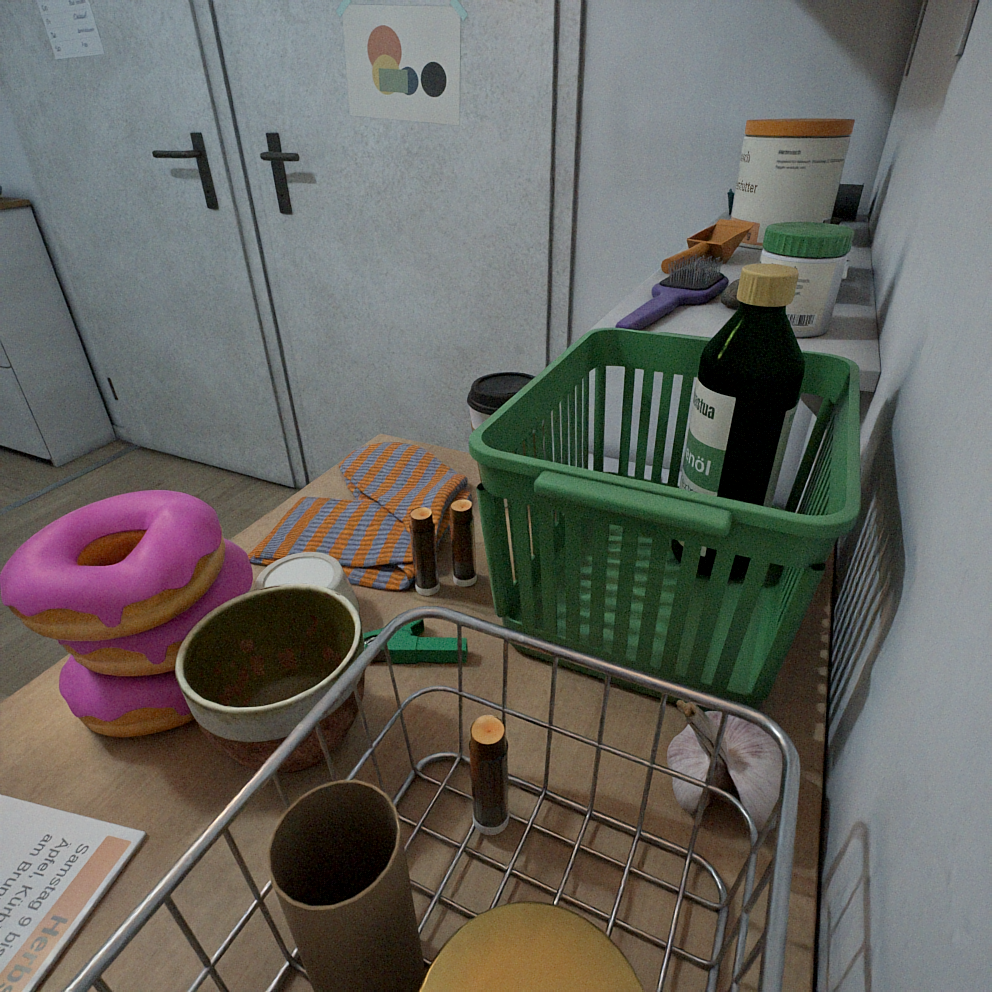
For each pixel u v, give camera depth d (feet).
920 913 0.559
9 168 7.095
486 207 4.850
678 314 2.042
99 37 5.618
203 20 5.162
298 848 0.726
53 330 7.672
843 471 1.013
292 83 5.044
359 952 0.662
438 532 1.642
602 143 4.378
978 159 1.062
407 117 4.775
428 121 4.721
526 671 1.289
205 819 1.032
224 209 5.945
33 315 7.437
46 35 5.861
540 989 0.582
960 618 0.634
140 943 0.880
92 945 0.879
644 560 1.583
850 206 3.452
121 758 1.130
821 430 1.468
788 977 0.835
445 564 1.588
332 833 0.761
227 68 5.336
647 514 0.919
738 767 0.958
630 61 4.077
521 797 1.056
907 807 0.656
